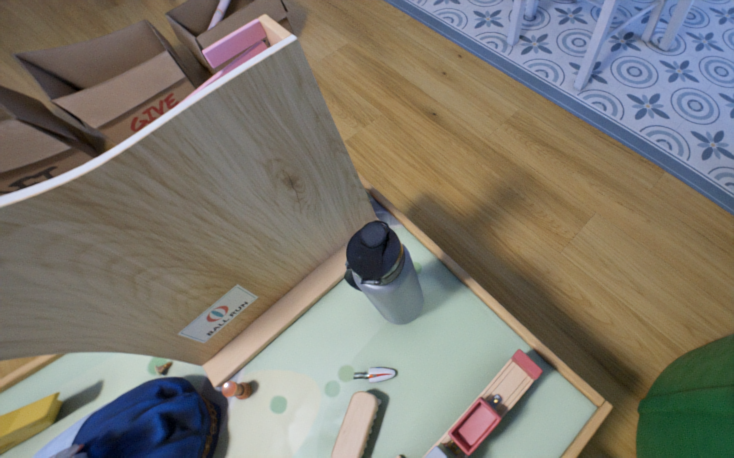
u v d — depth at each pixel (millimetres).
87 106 1318
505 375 511
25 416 534
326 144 487
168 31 1911
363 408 519
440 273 652
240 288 533
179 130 335
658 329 1044
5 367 1094
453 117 1492
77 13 2020
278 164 449
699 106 1459
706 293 1086
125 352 441
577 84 1519
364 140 1452
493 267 1164
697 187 1272
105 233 336
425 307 623
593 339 1042
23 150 1260
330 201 566
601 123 1436
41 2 2053
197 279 460
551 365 569
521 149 1393
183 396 503
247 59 406
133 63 1582
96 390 580
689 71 1562
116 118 1411
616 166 1334
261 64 358
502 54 1666
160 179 348
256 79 363
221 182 404
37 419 534
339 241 654
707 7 1792
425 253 672
